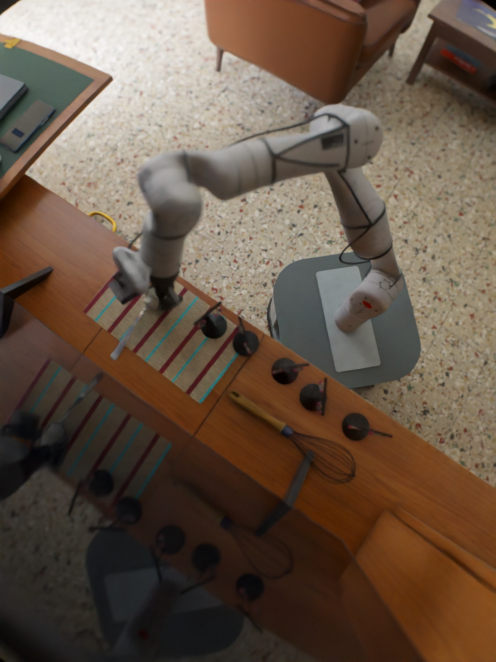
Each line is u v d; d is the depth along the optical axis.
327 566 0.409
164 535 0.242
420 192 1.588
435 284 1.504
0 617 0.106
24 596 0.119
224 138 1.639
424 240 1.543
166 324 0.761
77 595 0.139
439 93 1.706
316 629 0.240
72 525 0.184
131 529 0.222
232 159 0.463
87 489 0.232
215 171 0.464
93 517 0.206
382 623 0.324
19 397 0.293
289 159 0.478
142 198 1.579
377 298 0.830
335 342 1.143
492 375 1.429
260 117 1.663
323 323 1.165
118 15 1.823
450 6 1.314
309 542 0.466
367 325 1.153
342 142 0.505
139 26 1.798
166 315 0.765
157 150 1.628
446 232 1.550
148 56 1.748
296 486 0.647
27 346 0.459
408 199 1.580
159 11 1.823
